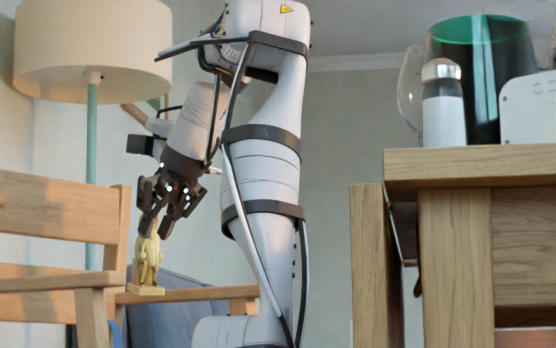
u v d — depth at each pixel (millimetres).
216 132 1697
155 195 1737
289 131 1276
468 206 848
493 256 848
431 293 841
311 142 6518
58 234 1921
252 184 1236
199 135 1681
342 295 6338
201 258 4524
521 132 895
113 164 3271
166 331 2782
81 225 1970
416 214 1013
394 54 6458
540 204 850
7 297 1819
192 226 4371
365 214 818
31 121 2580
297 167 1278
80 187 1978
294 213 1238
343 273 6359
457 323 834
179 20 4269
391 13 5721
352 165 6459
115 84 2626
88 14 2287
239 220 1230
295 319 6354
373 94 6512
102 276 1544
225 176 1266
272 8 1337
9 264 1832
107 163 3208
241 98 5714
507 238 849
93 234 1992
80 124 2962
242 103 5740
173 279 3007
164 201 1718
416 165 819
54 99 2579
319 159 6493
